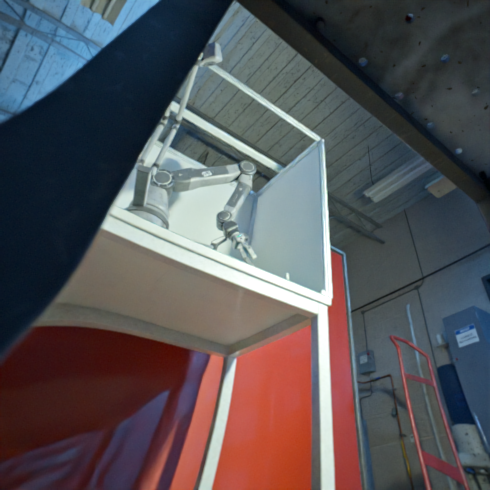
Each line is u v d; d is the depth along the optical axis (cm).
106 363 120.2
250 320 114.4
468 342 306.0
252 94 156.5
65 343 117.1
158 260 82.6
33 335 114.8
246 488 132.1
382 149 441.4
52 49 337.1
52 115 13.9
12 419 108.5
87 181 13.3
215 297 103.2
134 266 91.5
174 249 83.8
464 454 280.8
